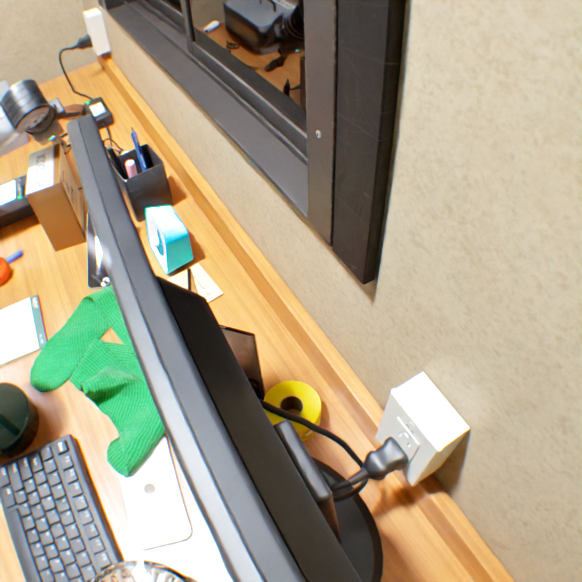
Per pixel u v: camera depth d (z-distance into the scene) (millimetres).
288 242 612
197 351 290
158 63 742
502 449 367
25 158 1021
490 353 335
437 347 400
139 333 214
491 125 244
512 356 312
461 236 312
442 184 306
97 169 289
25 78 1359
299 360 679
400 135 322
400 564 500
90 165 292
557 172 217
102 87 1194
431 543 512
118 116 1091
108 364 676
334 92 347
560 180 217
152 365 204
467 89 246
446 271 345
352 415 614
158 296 227
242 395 286
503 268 287
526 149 229
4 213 852
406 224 365
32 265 812
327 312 598
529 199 243
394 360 487
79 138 313
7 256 830
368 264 429
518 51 202
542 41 186
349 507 536
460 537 463
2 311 744
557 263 243
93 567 487
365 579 481
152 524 535
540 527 350
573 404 270
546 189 229
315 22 321
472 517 466
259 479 241
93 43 1119
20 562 491
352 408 602
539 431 312
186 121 788
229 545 157
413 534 522
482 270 307
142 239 834
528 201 244
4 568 493
